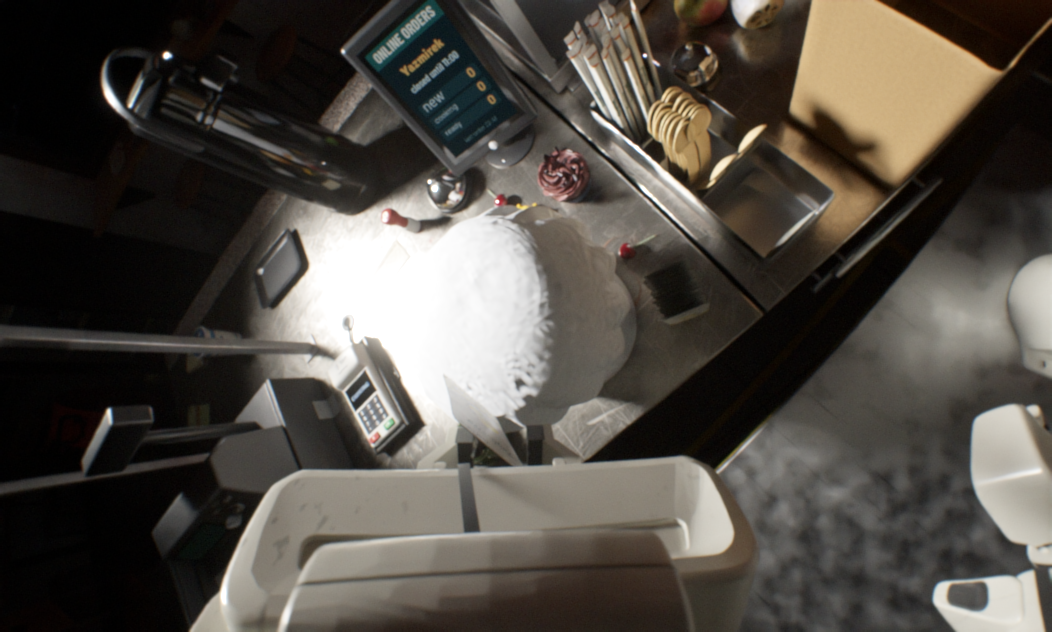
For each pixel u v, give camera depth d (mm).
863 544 469
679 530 148
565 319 334
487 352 342
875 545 463
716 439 1268
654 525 151
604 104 510
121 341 515
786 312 1244
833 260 1208
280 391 705
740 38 548
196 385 1007
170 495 2632
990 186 468
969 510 424
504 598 54
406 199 768
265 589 113
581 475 175
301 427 686
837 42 335
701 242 529
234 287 989
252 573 118
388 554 60
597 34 428
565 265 348
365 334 757
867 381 503
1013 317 433
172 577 572
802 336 1045
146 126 470
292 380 743
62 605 2377
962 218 480
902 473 466
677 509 156
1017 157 457
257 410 704
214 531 568
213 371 977
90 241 1986
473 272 355
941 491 442
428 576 57
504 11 490
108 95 439
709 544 136
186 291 2313
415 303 390
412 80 500
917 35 261
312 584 55
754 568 122
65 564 2844
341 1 2074
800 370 1200
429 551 61
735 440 1244
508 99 530
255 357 901
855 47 322
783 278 481
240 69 2012
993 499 229
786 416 538
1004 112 1042
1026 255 439
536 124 671
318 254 856
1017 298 428
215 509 540
